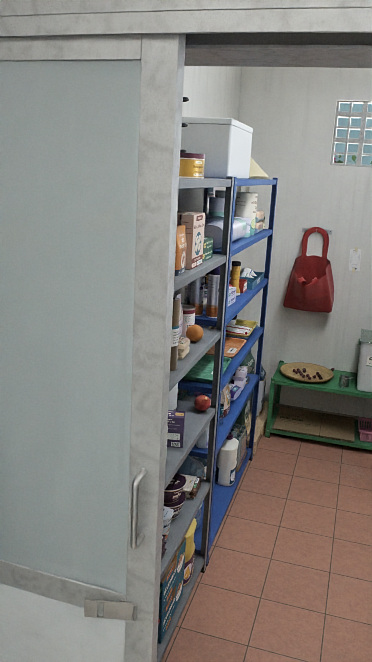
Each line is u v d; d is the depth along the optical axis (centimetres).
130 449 104.6
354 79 393.4
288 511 335.0
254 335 349.7
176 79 86.3
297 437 431.1
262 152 423.5
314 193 419.7
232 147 242.7
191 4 81.8
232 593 266.5
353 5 75.9
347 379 406.8
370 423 445.7
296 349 452.2
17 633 125.7
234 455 338.7
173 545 220.6
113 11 85.3
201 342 229.8
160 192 91.3
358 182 409.0
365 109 399.6
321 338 444.3
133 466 105.3
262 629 245.8
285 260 437.9
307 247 430.7
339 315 435.9
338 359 444.3
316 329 443.7
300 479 371.4
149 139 89.7
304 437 420.2
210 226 246.7
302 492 356.1
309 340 447.4
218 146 240.3
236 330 339.7
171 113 87.7
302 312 443.7
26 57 92.3
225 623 248.2
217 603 259.7
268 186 428.2
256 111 417.6
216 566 284.6
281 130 415.8
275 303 448.2
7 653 128.3
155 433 102.2
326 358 446.9
